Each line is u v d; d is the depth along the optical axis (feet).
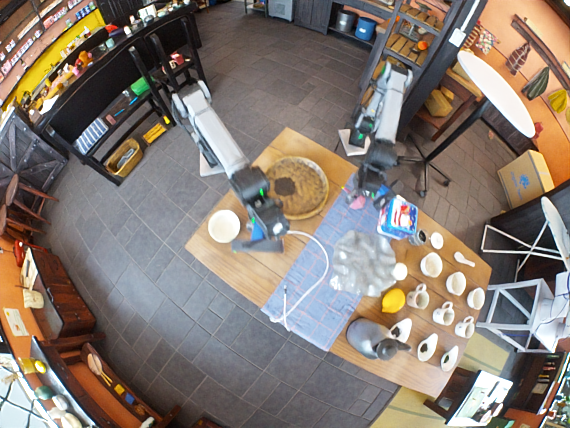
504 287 3.666
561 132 3.735
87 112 3.261
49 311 2.478
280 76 7.018
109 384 2.706
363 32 7.463
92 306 3.943
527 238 4.231
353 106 6.613
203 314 4.225
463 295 2.220
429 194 5.555
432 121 5.867
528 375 2.444
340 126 6.233
